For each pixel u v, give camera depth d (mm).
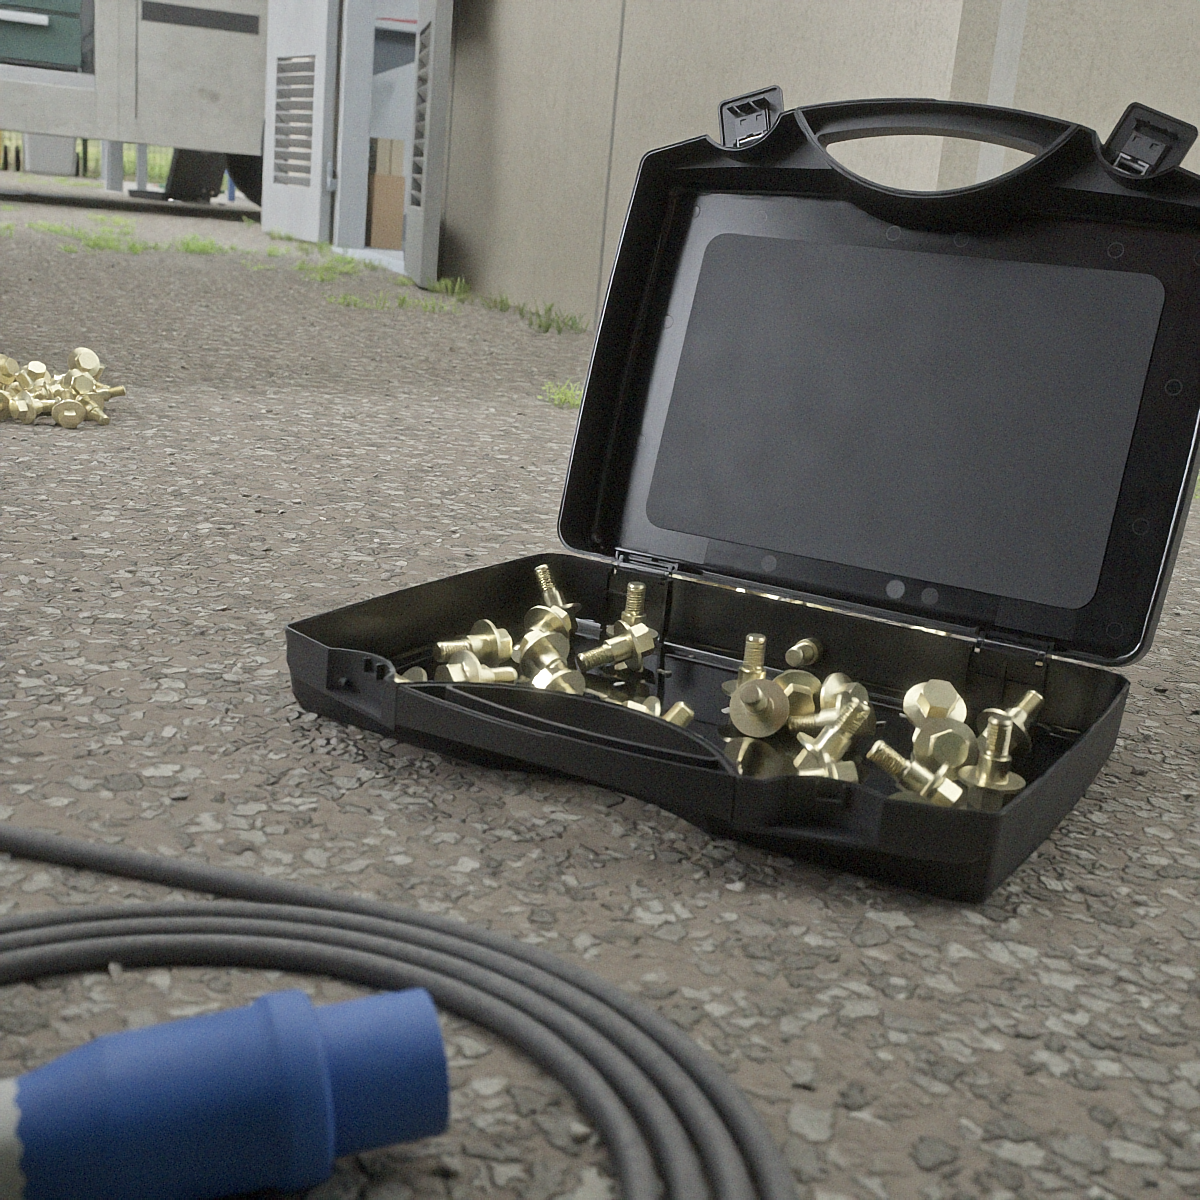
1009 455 1008
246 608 1062
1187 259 974
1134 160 968
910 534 1031
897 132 1029
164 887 650
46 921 597
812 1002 604
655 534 1115
